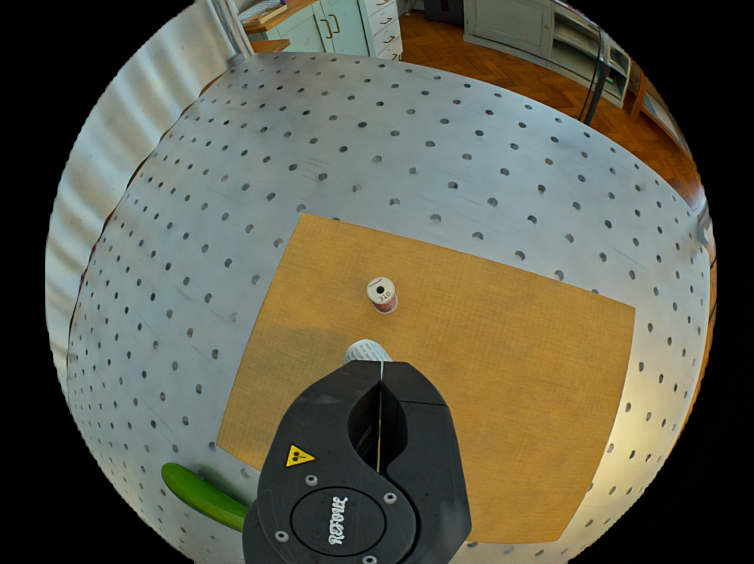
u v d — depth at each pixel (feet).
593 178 1.174
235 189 1.382
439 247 1.143
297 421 0.351
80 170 1.062
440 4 5.376
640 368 0.918
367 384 0.446
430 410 0.381
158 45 1.062
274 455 0.297
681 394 0.779
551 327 0.999
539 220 1.142
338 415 0.367
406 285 1.114
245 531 0.225
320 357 1.072
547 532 0.735
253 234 1.282
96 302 1.337
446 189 1.232
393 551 0.196
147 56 1.062
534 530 0.754
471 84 1.432
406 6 6.102
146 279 1.306
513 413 0.929
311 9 2.671
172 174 1.519
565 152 1.232
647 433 0.786
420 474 0.284
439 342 1.039
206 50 1.565
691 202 3.711
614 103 4.662
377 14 3.912
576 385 0.921
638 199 1.112
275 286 1.177
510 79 5.052
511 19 4.372
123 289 1.318
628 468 0.754
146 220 1.439
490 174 1.232
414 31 5.980
